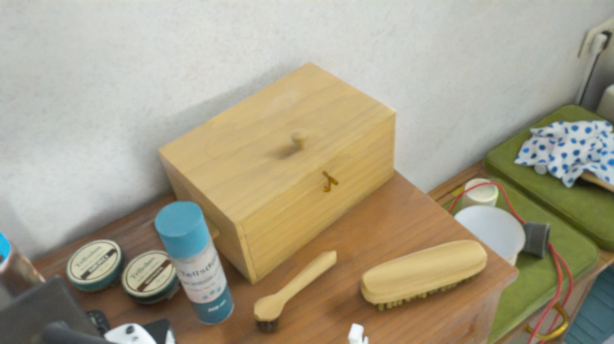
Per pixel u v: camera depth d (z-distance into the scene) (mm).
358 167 757
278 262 741
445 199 1362
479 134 1391
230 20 765
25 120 682
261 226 669
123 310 720
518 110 1436
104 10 659
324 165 696
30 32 628
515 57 1272
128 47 701
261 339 670
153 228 816
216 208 656
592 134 1327
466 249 689
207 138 745
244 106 788
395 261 686
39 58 649
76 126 724
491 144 1462
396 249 745
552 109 1550
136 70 726
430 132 1248
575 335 1500
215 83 811
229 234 676
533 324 1196
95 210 820
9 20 611
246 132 746
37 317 226
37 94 672
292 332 672
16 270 659
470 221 1115
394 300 666
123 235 812
